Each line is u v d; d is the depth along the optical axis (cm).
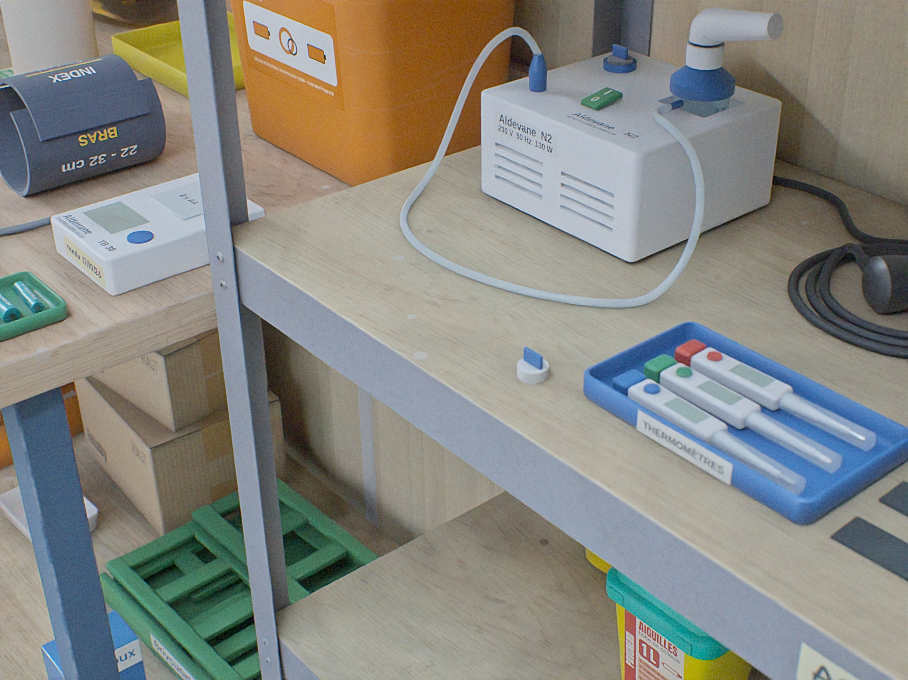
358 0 109.9
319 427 198.2
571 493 72.9
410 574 124.1
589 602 120.5
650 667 103.9
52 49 131.6
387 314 87.1
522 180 98.6
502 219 99.8
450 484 172.7
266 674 121.5
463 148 124.1
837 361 81.3
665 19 114.8
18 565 181.9
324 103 119.8
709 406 75.2
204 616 166.4
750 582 63.6
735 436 73.8
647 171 89.2
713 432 72.2
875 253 92.9
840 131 104.2
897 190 101.9
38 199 120.8
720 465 70.1
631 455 72.9
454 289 90.0
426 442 173.9
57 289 105.4
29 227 114.4
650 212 91.2
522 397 78.1
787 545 66.0
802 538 66.4
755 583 63.5
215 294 101.0
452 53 117.8
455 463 169.8
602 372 78.4
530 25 129.1
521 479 76.5
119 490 196.6
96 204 111.5
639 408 73.9
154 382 179.2
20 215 117.8
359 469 192.4
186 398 180.0
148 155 125.7
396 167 119.6
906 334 82.9
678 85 94.4
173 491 183.2
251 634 163.4
